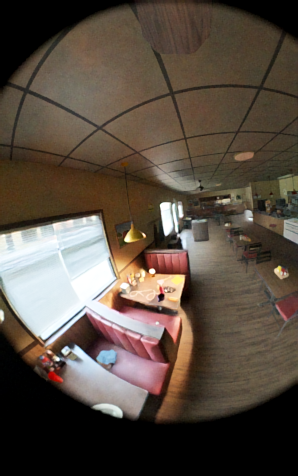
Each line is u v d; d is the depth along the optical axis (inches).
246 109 20.89
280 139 33.40
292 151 42.85
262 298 52.81
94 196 55.46
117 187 77.40
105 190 64.87
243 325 38.64
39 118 7.87
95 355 15.51
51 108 8.22
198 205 535.55
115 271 62.96
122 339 22.90
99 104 15.05
